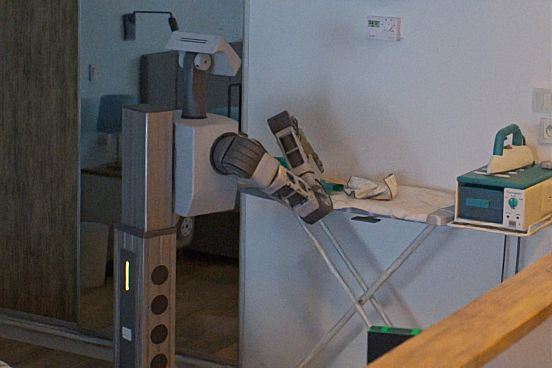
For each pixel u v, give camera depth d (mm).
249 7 4887
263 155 3793
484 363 2187
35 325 5459
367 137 4713
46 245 5448
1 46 5467
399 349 2167
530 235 4473
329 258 4489
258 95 4896
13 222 5515
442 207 4290
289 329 4919
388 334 2905
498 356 2374
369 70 4688
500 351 2248
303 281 4876
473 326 2299
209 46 3861
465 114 4541
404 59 4625
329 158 4787
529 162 4299
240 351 5024
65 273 5416
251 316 4987
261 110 4895
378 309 4527
